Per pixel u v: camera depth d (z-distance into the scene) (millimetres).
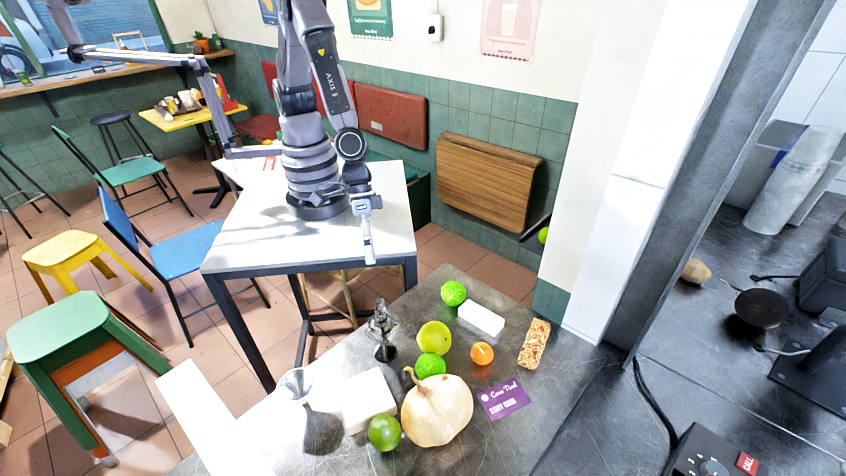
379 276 2352
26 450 1587
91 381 1377
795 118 1188
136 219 3057
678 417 657
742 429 635
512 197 2027
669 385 705
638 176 539
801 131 1112
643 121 501
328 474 581
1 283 2487
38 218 3151
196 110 2855
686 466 548
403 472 578
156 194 3390
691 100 453
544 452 593
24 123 3150
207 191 3336
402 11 2072
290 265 975
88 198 3395
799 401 668
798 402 667
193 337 2034
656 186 528
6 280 2510
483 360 699
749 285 898
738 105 461
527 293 2170
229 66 4043
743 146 477
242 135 3501
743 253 990
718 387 697
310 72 856
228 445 379
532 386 681
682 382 708
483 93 1956
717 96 471
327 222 1107
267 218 1142
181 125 2624
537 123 1822
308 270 993
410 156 2619
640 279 665
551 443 609
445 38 1960
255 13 3159
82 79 3071
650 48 457
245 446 377
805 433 625
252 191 1286
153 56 932
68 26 856
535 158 1894
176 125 2613
